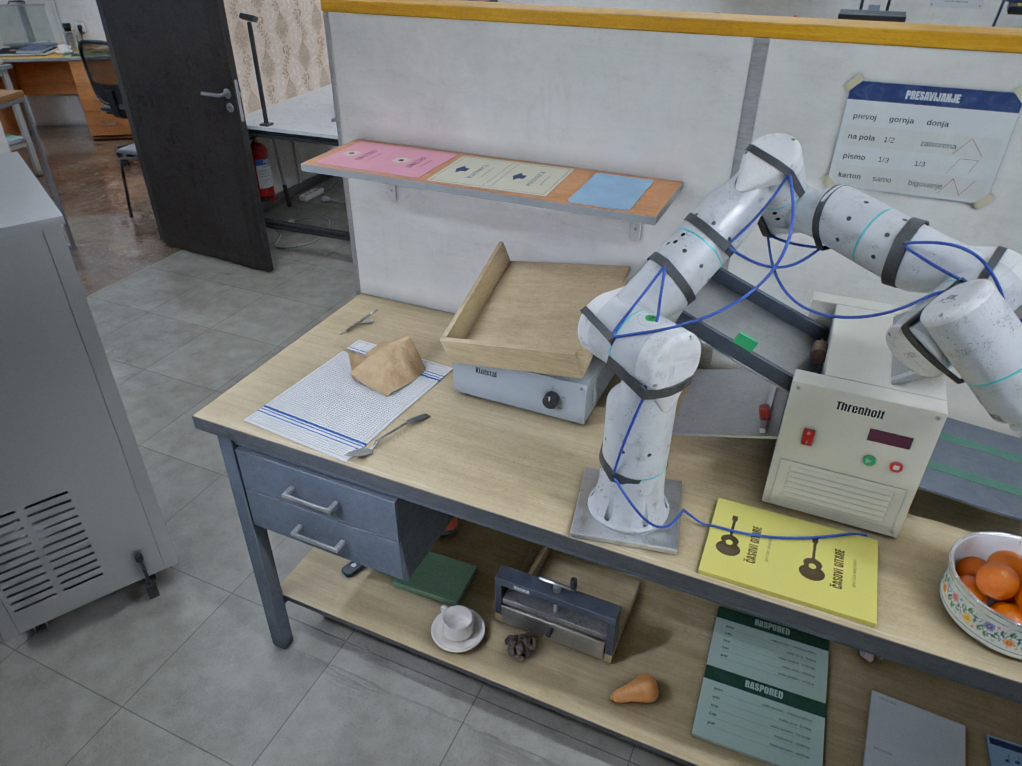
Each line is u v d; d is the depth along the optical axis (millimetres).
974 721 1823
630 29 1584
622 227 1823
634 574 1447
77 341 1897
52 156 6570
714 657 1969
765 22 1472
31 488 1995
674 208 1743
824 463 1384
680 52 1567
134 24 4032
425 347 2019
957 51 1366
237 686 2137
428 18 1764
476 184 1687
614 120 1699
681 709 1853
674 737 1792
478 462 1607
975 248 1145
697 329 1413
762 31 1481
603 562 1412
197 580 2471
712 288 1586
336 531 1797
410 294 2222
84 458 2047
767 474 1569
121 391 3423
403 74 1866
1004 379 1001
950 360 1047
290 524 1869
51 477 2014
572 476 1566
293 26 4741
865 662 1964
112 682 2150
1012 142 1401
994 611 1158
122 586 2305
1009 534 1297
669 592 2165
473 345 1661
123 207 5472
